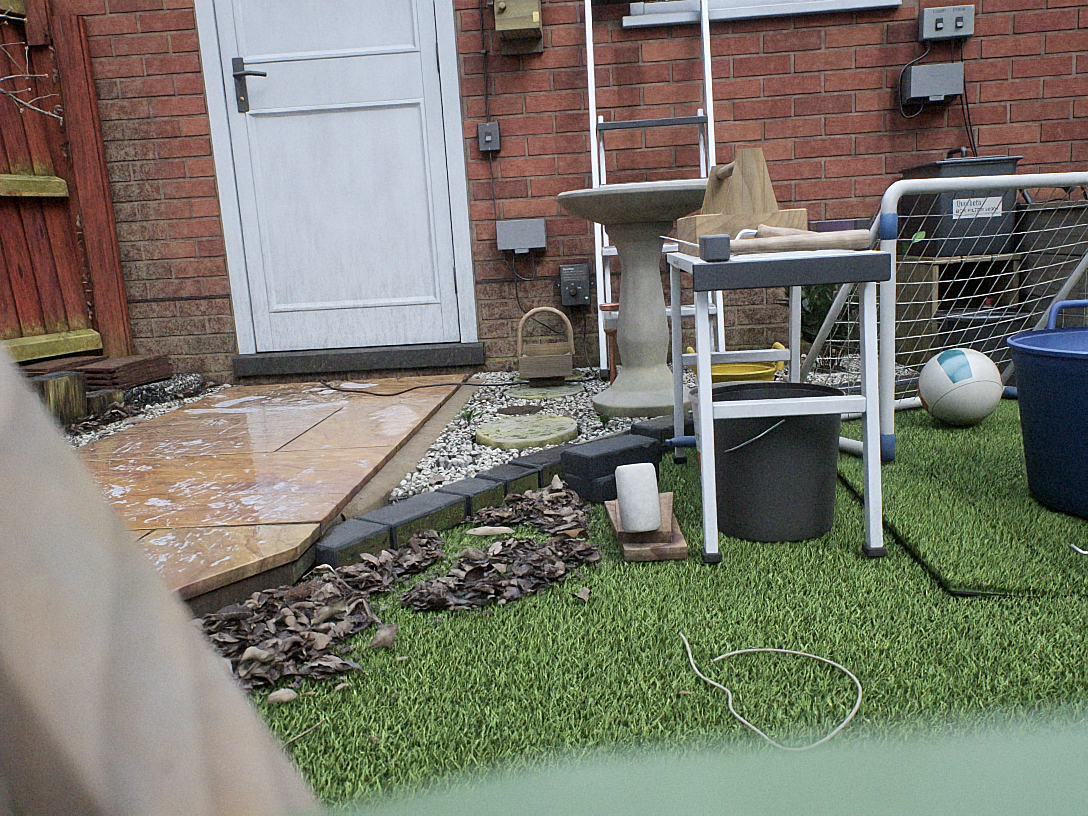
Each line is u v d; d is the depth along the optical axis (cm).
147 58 339.5
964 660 117.0
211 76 339.1
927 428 239.0
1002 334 271.6
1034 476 172.3
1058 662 115.3
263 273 353.0
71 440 266.4
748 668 116.3
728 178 204.7
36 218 337.6
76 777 15.3
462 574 149.9
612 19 327.8
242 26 336.9
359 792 95.3
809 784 6.4
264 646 125.2
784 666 116.1
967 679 110.4
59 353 336.2
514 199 341.8
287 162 345.4
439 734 106.9
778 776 6.6
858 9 320.7
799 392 175.1
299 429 250.5
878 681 110.3
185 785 16.3
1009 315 269.7
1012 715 100.8
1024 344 182.2
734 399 177.3
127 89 342.0
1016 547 152.3
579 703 110.2
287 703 114.3
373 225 348.0
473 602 140.0
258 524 164.0
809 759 6.6
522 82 333.5
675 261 177.2
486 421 258.8
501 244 334.3
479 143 334.9
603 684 113.8
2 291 323.1
